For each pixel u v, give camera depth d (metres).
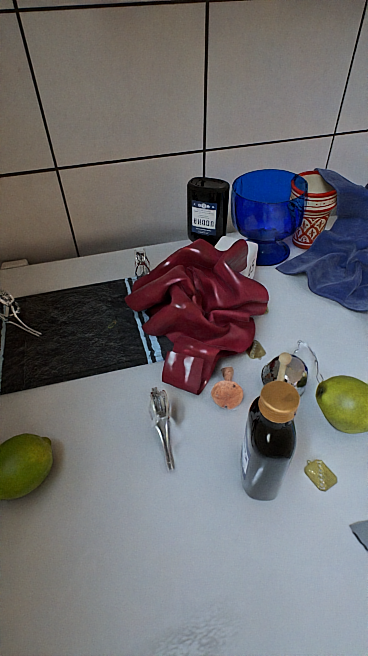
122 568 0.351
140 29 0.531
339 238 0.653
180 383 0.479
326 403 0.418
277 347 0.536
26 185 0.633
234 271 0.510
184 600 0.333
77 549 0.363
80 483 0.406
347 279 0.626
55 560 0.356
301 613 0.326
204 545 0.363
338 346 0.535
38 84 0.544
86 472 0.415
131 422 0.457
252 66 0.600
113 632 0.319
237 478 0.407
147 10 0.519
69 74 0.545
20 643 0.315
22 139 0.586
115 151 0.633
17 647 0.313
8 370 0.509
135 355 0.524
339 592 0.336
